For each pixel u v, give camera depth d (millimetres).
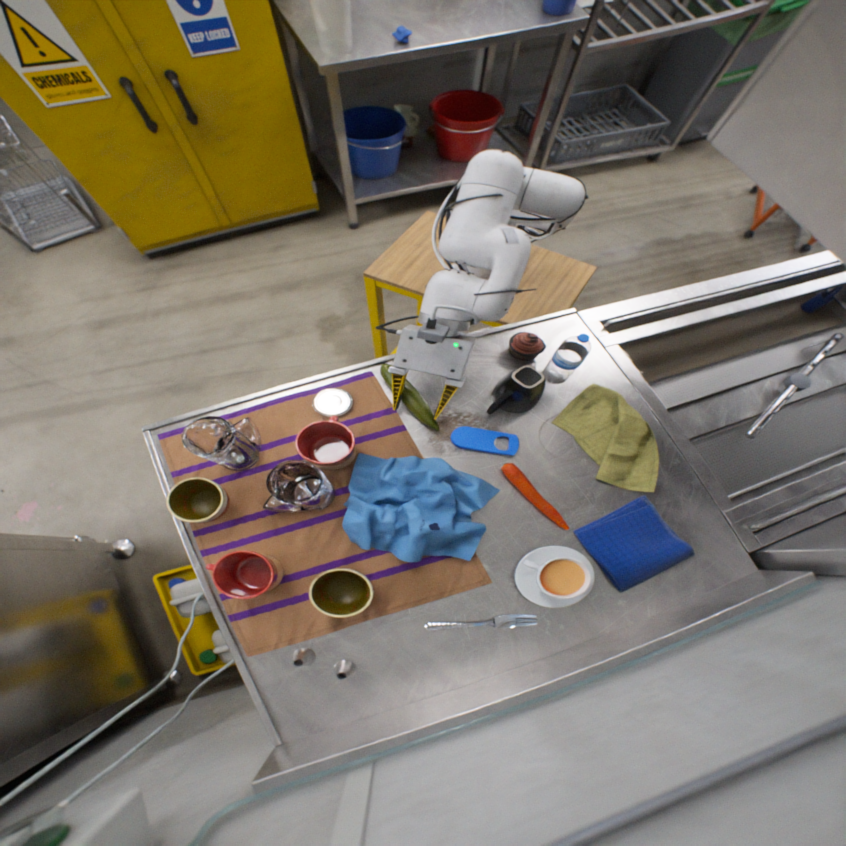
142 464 1739
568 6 1413
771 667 471
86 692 1080
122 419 1800
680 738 402
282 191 1901
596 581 773
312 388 885
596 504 820
